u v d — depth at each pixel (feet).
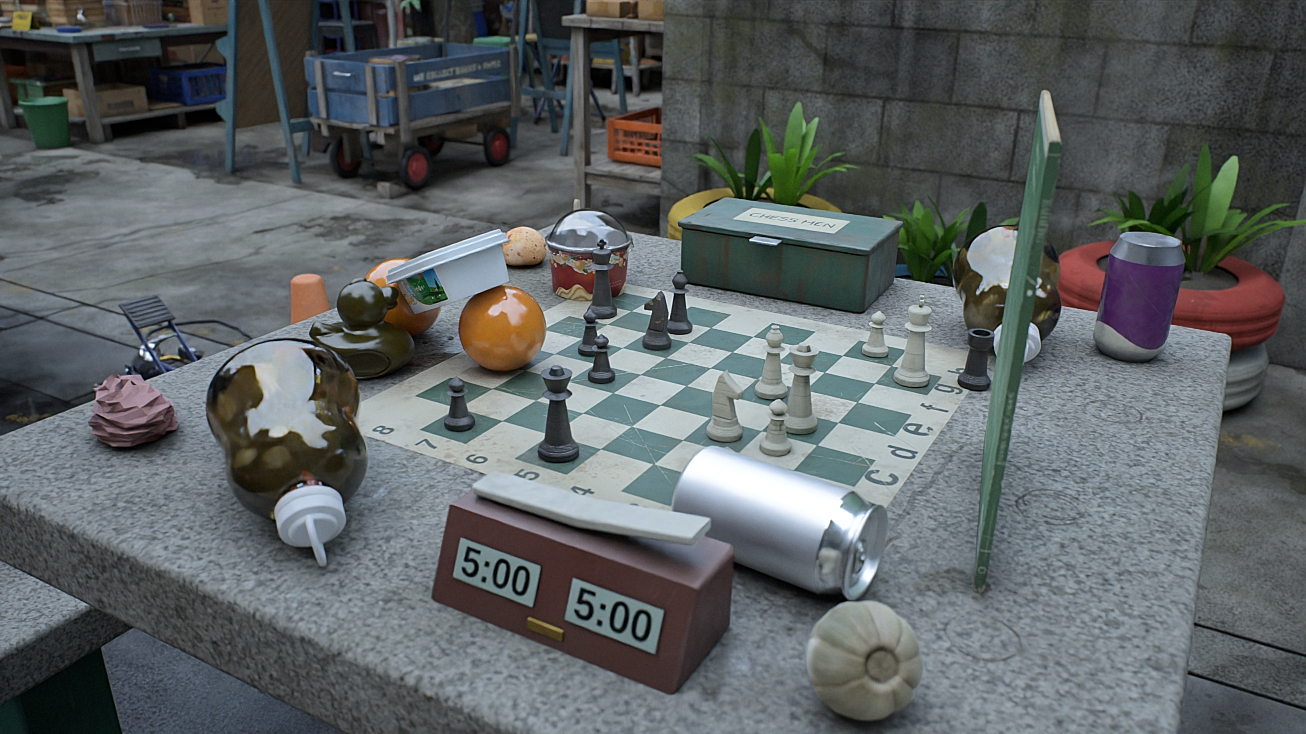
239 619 2.021
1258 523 6.870
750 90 11.148
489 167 16.812
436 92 15.070
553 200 14.816
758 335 3.374
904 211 9.857
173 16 18.906
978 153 10.177
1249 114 8.927
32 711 3.578
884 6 10.147
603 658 1.835
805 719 1.724
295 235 12.910
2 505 2.375
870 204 10.910
